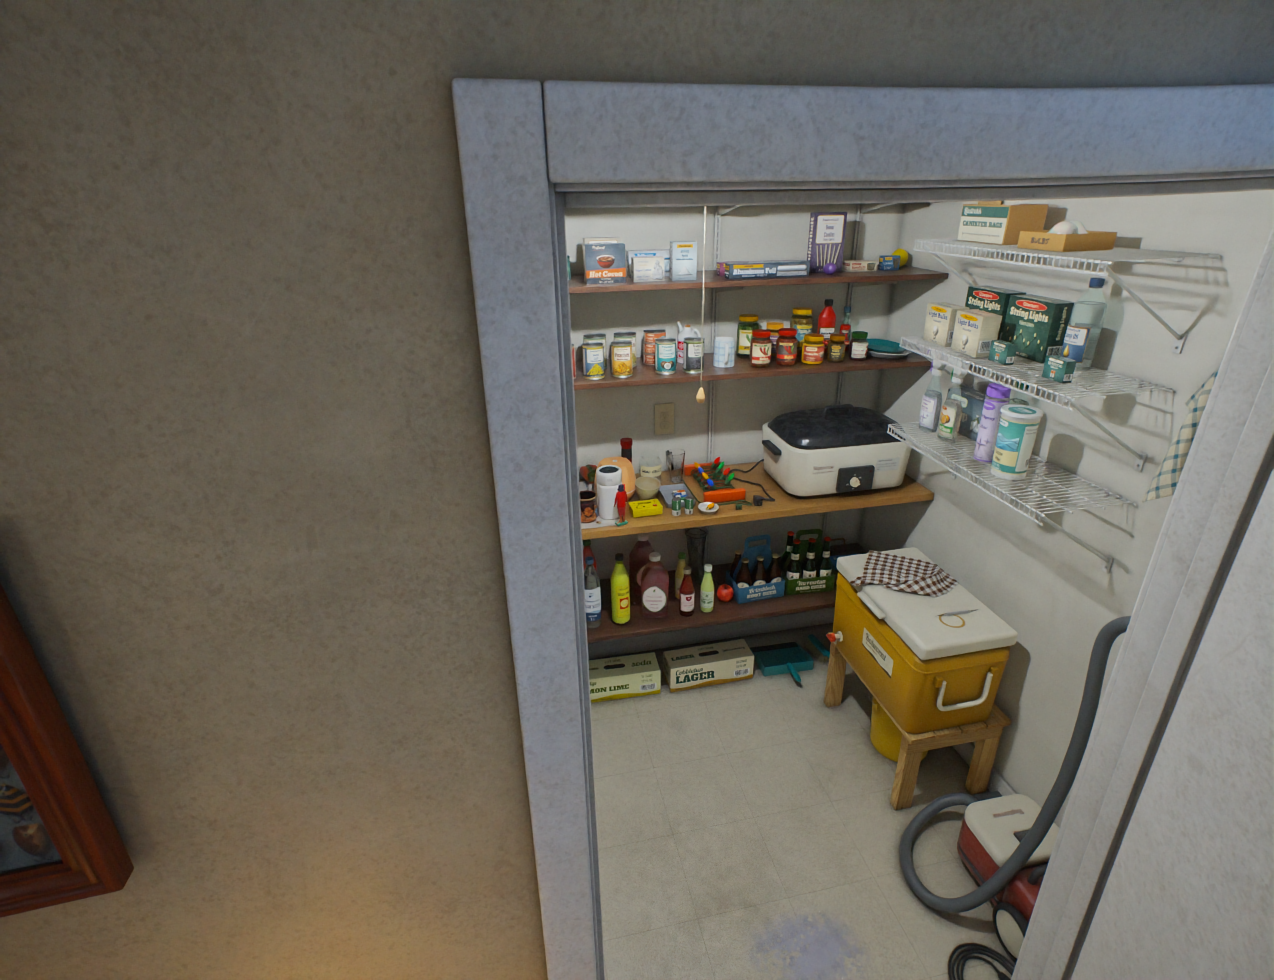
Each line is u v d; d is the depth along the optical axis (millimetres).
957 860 2232
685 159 456
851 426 2576
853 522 3242
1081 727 1807
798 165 474
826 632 3377
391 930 702
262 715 568
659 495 2662
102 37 380
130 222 414
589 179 448
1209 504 838
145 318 436
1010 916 1931
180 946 647
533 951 765
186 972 661
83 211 408
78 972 632
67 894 560
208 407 464
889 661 2316
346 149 423
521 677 595
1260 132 544
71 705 528
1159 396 1714
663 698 2954
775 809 2420
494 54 420
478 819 668
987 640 2153
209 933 649
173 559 500
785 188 492
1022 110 494
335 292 453
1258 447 770
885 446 2566
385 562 538
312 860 642
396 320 469
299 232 435
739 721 2821
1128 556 1842
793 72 462
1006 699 2367
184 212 418
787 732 2761
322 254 443
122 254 420
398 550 537
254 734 574
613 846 2290
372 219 441
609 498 2430
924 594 2366
